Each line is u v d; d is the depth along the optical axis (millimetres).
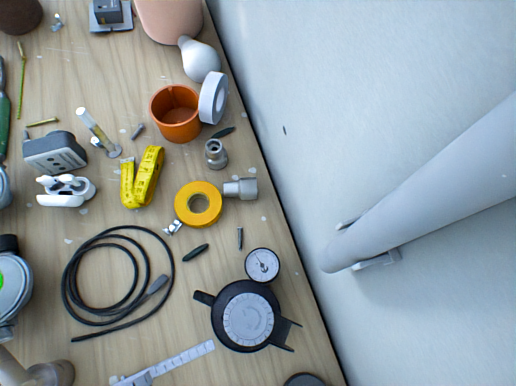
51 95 492
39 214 420
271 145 395
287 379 348
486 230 107
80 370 352
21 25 518
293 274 391
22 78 501
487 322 119
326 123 212
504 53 85
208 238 408
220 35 538
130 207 404
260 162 448
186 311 375
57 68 512
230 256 399
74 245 404
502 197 75
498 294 110
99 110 481
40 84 500
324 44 183
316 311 375
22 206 424
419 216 101
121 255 400
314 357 357
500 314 111
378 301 211
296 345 362
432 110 115
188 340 364
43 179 376
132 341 363
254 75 377
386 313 204
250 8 311
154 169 420
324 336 365
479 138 70
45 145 395
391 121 142
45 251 401
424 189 93
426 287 151
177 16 469
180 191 415
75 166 434
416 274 157
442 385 162
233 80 501
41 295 382
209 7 569
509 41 82
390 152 149
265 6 265
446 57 103
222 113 477
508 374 116
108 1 523
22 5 495
